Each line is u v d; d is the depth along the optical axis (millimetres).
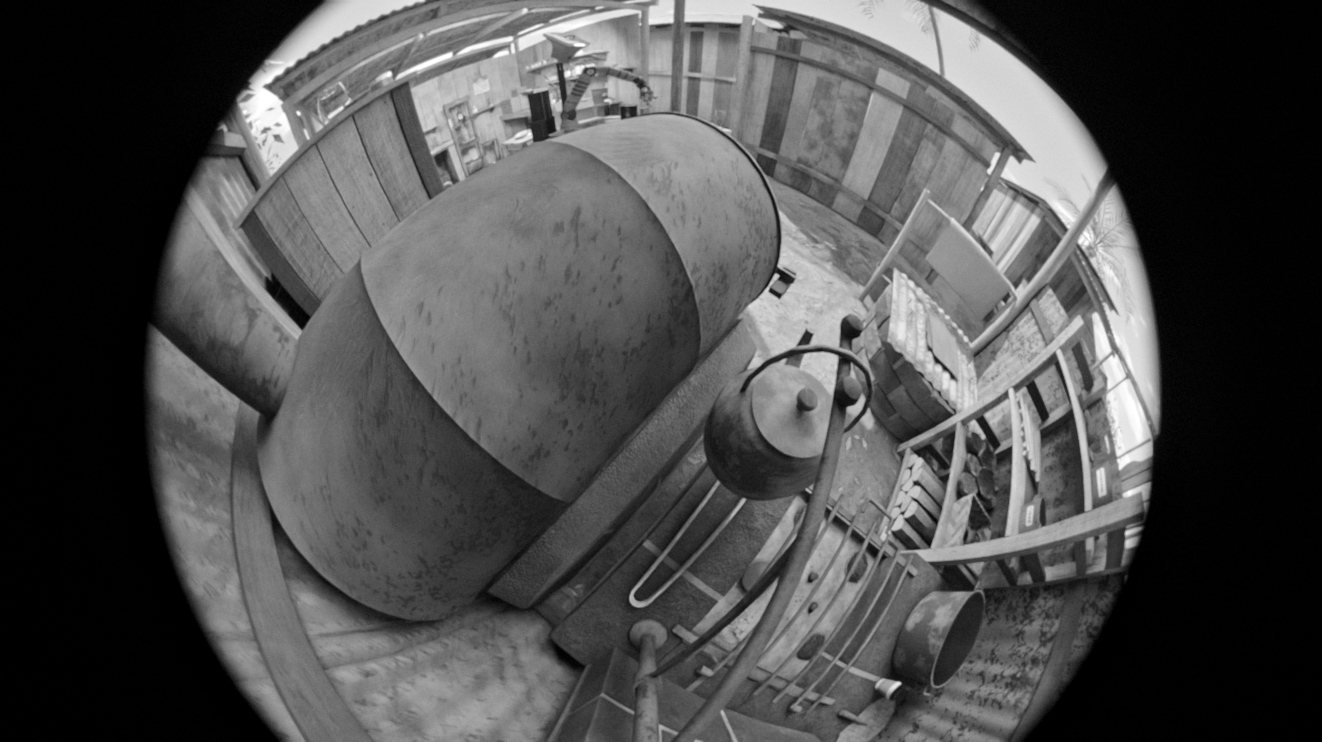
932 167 1055
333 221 257
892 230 2011
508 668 331
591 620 479
